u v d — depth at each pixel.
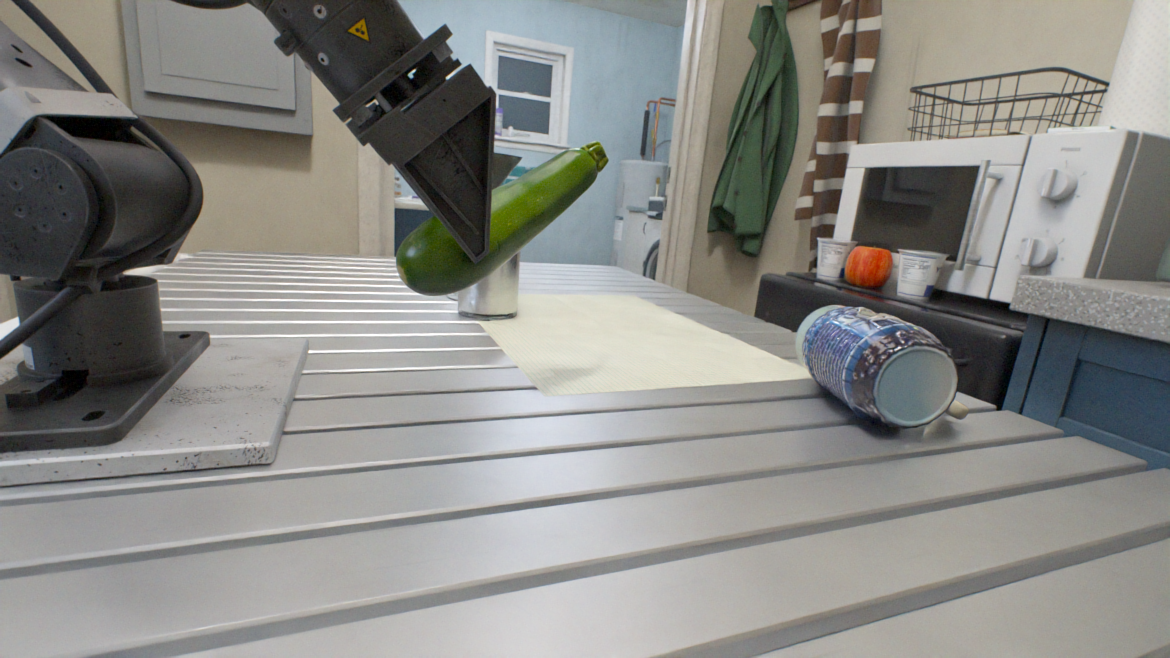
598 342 0.606
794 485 0.328
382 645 0.189
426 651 0.188
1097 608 0.243
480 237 0.337
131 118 0.329
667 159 5.025
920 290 0.878
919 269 0.869
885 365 0.397
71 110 0.297
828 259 1.035
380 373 0.449
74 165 0.282
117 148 0.307
